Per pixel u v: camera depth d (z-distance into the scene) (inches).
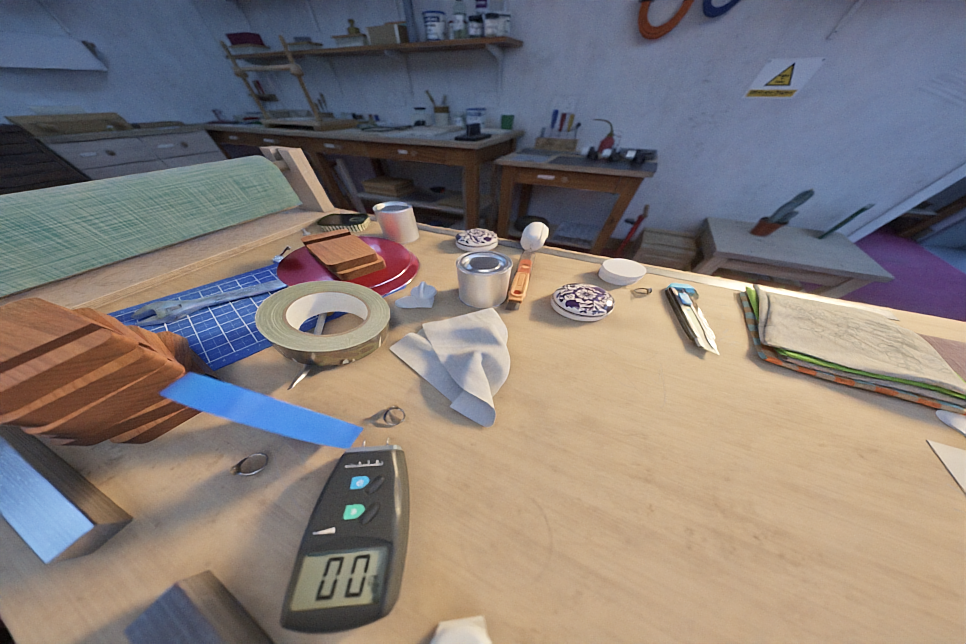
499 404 9.88
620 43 46.65
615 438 8.91
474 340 11.73
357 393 10.25
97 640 5.65
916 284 66.03
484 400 9.22
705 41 42.92
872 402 9.93
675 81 47.78
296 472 8.13
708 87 46.82
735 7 39.37
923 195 46.98
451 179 83.39
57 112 57.15
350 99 74.80
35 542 6.24
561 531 7.04
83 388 6.83
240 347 11.97
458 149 51.88
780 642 5.62
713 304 14.48
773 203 56.62
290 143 68.28
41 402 6.45
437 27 51.40
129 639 5.14
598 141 59.84
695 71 45.91
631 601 6.07
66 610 5.98
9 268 12.10
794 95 43.79
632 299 14.83
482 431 9.10
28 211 12.02
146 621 5.31
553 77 53.88
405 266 16.98
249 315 13.68
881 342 11.51
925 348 11.25
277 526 7.13
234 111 85.82
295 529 7.08
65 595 6.16
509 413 9.61
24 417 6.26
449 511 7.37
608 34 46.34
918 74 38.02
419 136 53.90
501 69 55.81
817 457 8.44
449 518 7.25
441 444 8.77
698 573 6.42
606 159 52.97
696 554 6.68
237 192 18.14
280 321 9.63
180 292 15.25
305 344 9.26
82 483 7.70
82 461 8.38
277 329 9.35
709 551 6.73
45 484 7.16
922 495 7.65
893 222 93.88
